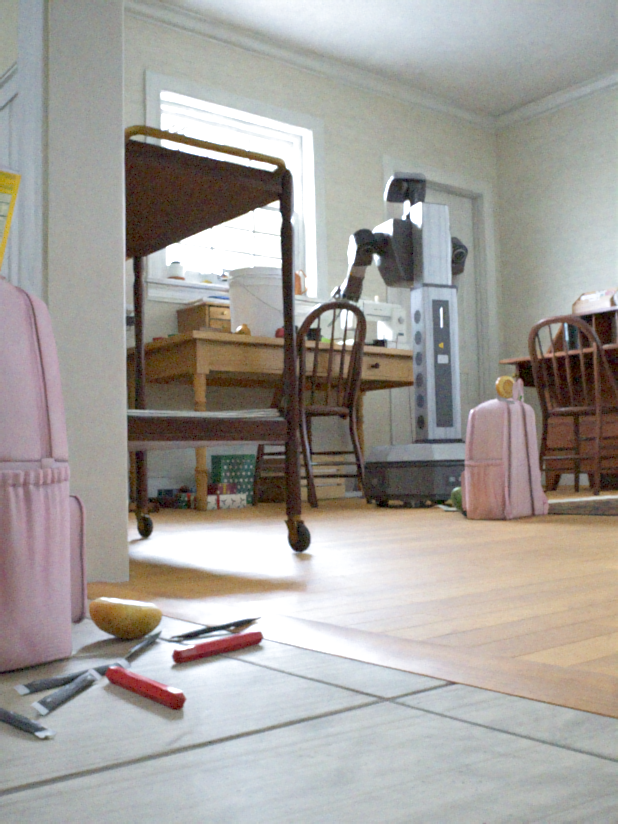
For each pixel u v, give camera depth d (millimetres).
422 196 3991
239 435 1743
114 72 1439
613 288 5461
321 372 4236
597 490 4391
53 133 1367
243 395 4837
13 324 819
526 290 6086
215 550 1908
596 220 5658
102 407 1391
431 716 603
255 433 1769
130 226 2068
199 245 4826
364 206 5484
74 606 857
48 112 1368
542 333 5976
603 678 674
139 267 2360
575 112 5791
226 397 4768
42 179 1358
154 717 618
